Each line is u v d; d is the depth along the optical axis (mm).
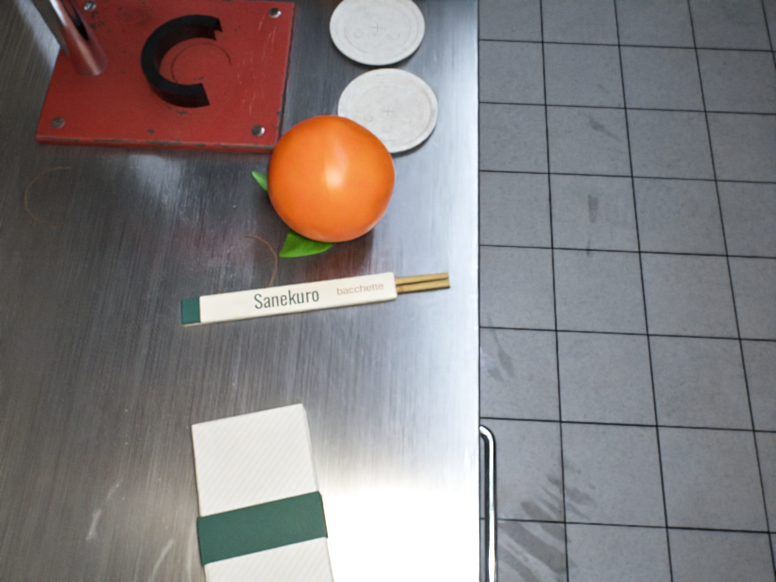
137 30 657
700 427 1430
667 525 1357
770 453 1408
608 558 1332
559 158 1672
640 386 1460
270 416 504
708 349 1492
